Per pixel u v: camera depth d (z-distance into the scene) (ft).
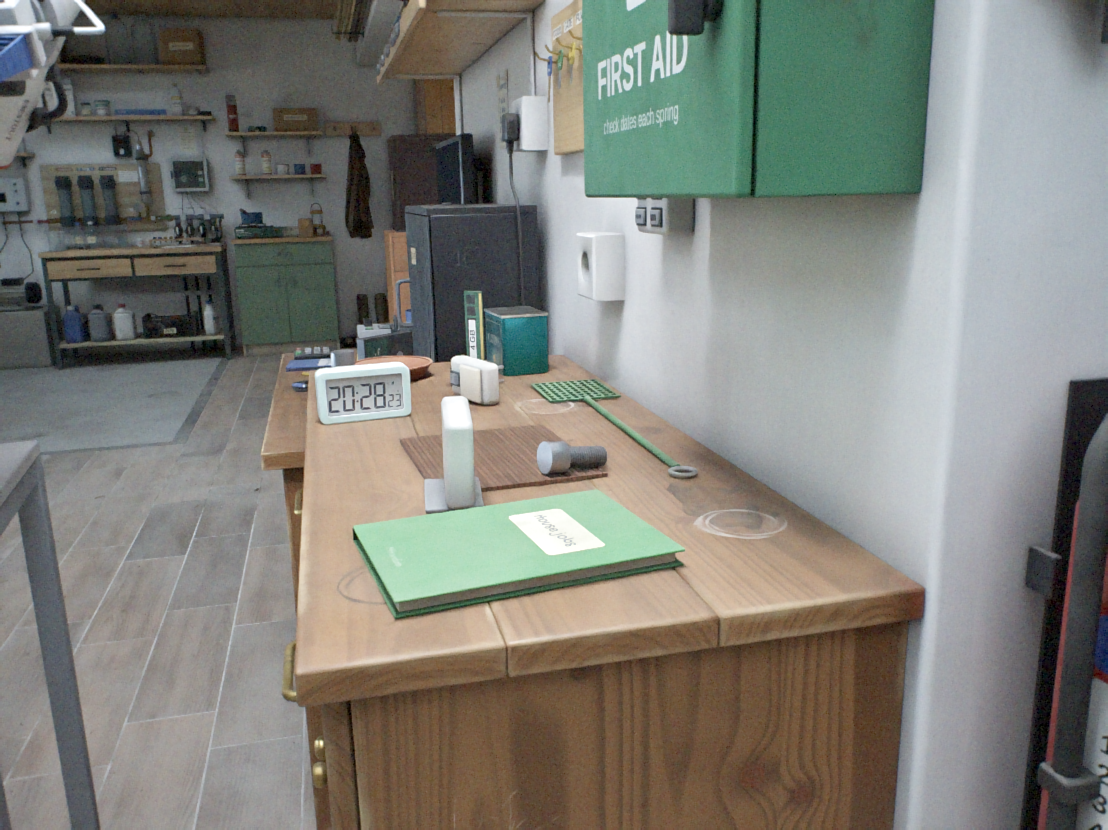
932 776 2.141
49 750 6.578
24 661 7.866
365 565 2.233
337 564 2.243
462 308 5.121
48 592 3.568
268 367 21.219
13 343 21.703
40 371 21.433
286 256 22.308
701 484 2.778
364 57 22.107
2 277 22.598
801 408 2.519
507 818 1.976
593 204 4.271
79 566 9.891
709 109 1.934
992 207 1.840
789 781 2.130
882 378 2.137
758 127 1.829
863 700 2.127
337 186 23.927
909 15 1.847
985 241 1.854
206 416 16.582
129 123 22.481
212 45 22.517
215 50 22.557
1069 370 1.973
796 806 2.152
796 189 1.875
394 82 23.677
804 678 2.074
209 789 6.099
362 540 2.268
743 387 2.864
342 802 1.917
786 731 2.096
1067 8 1.780
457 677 1.819
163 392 18.746
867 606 2.010
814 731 2.114
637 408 3.758
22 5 2.088
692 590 2.049
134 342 21.802
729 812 2.110
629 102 2.414
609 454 3.116
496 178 6.518
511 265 5.131
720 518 2.489
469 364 3.899
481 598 2.018
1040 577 2.007
